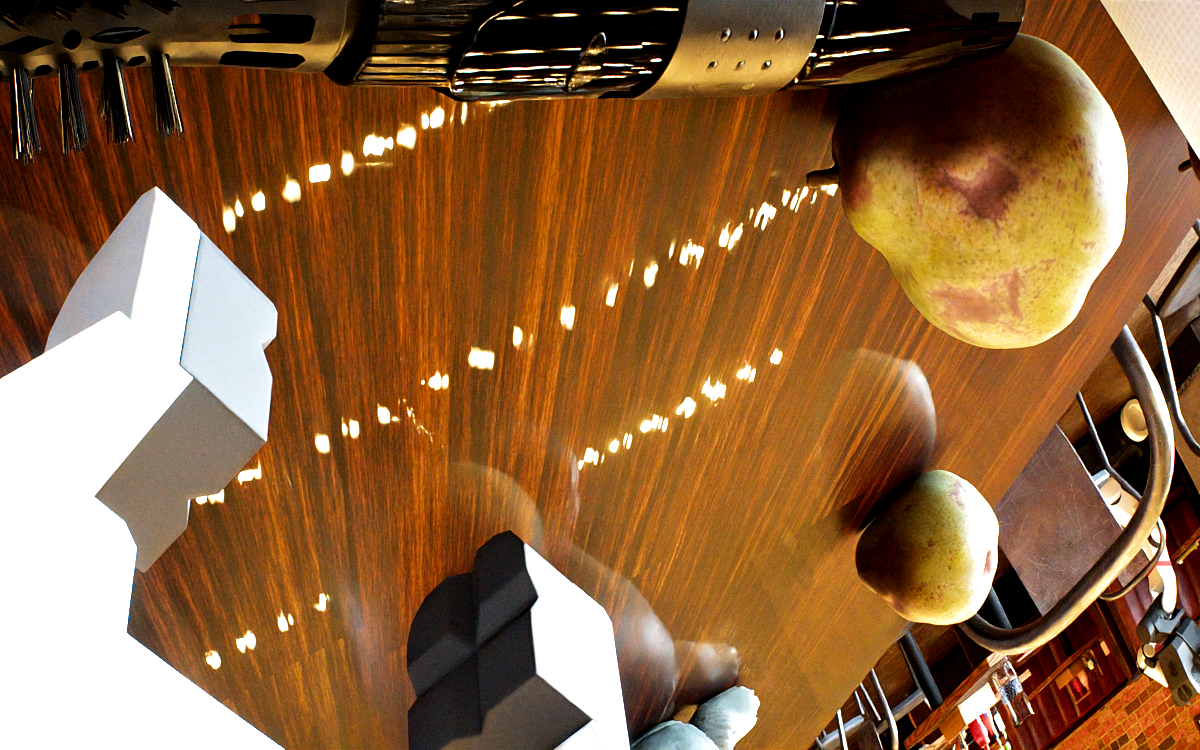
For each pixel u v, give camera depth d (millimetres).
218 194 240
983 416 707
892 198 328
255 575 368
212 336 101
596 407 410
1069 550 1331
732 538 605
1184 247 5001
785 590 750
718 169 338
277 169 244
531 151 287
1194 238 4992
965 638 9397
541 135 284
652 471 480
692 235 358
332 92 237
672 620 659
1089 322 690
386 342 314
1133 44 319
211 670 401
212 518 330
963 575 677
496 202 295
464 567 451
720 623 722
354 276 286
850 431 582
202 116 222
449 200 284
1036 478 1341
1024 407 752
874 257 442
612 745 125
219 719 70
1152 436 1136
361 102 244
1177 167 570
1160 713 9157
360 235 275
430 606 137
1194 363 6315
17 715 56
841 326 475
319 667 448
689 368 427
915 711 11240
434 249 295
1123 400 6768
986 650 9158
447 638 132
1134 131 497
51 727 58
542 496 440
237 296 107
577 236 325
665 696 789
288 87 229
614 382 403
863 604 931
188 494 103
